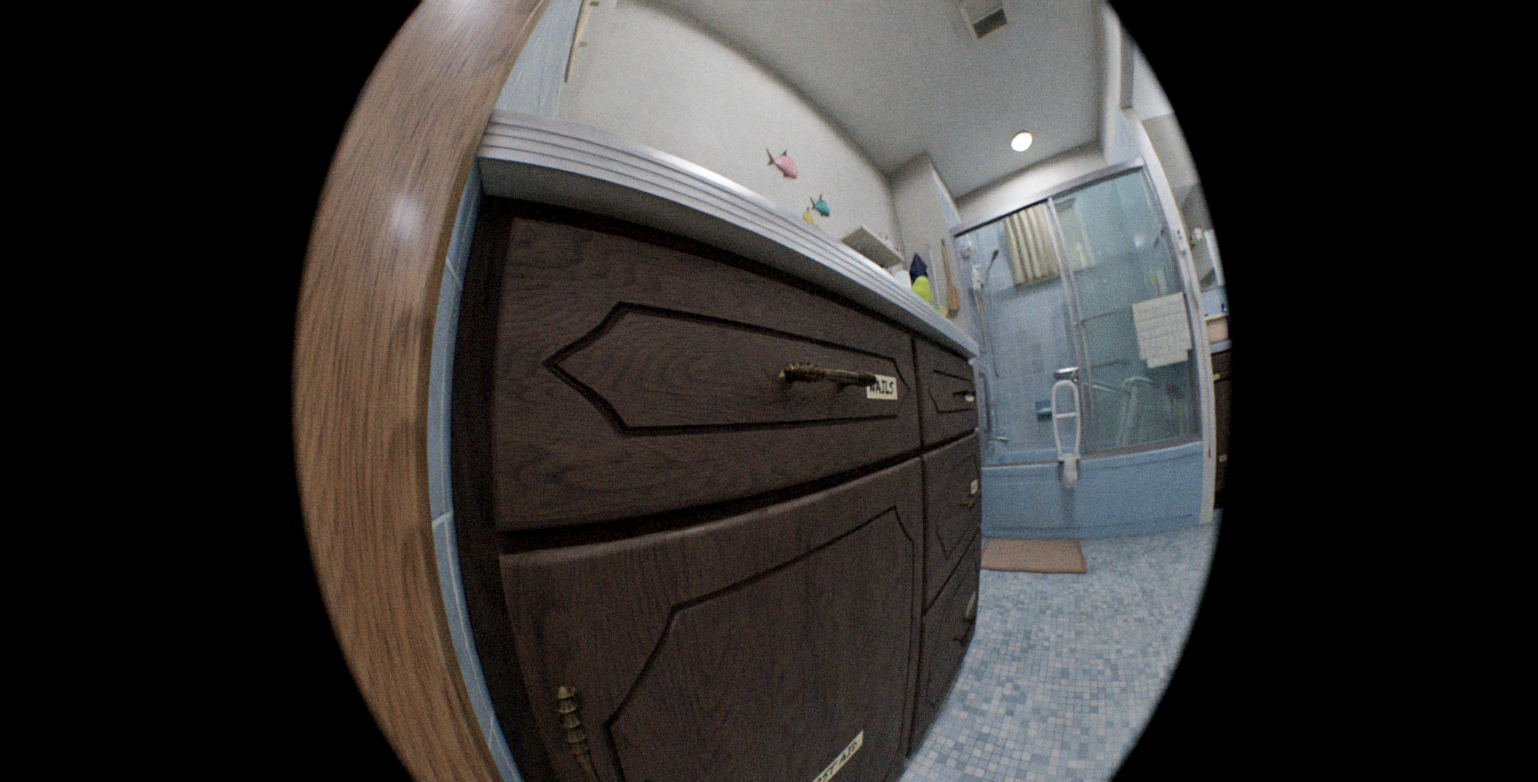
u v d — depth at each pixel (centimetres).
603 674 13.0
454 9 5.5
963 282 174.6
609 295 16.2
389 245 6.0
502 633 11.2
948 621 47.8
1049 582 85.7
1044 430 173.7
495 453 11.5
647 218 19.5
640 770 12.7
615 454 15.7
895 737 32.8
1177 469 56.0
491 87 8.7
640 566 15.7
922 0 84.0
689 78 94.8
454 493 10.9
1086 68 69.5
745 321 22.6
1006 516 143.3
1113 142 86.3
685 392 18.9
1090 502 101.4
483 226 12.7
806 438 25.5
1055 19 57.0
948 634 48.0
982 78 115.2
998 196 195.6
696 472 18.7
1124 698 21.3
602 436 15.3
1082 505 105.3
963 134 160.8
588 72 67.1
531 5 9.3
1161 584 38.1
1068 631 56.2
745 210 22.0
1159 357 66.9
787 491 26.2
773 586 21.5
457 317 11.8
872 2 91.6
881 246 150.6
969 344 66.9
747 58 119.5
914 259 194.3
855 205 163.5
